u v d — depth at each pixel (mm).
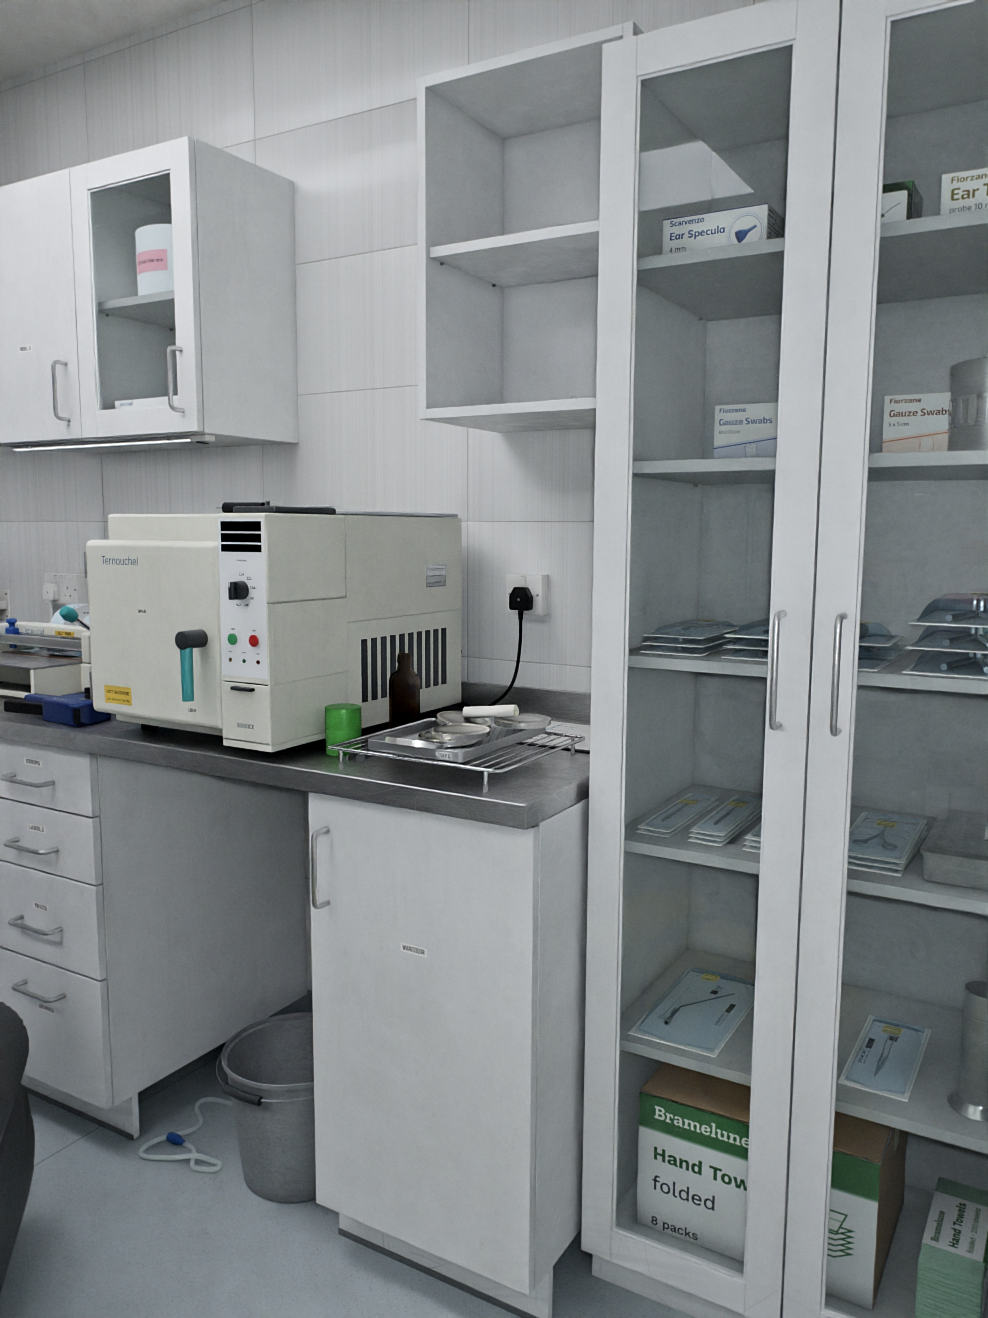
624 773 1580
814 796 1428
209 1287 1732
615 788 1586
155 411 2212
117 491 2772
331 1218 1907
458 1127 1614
